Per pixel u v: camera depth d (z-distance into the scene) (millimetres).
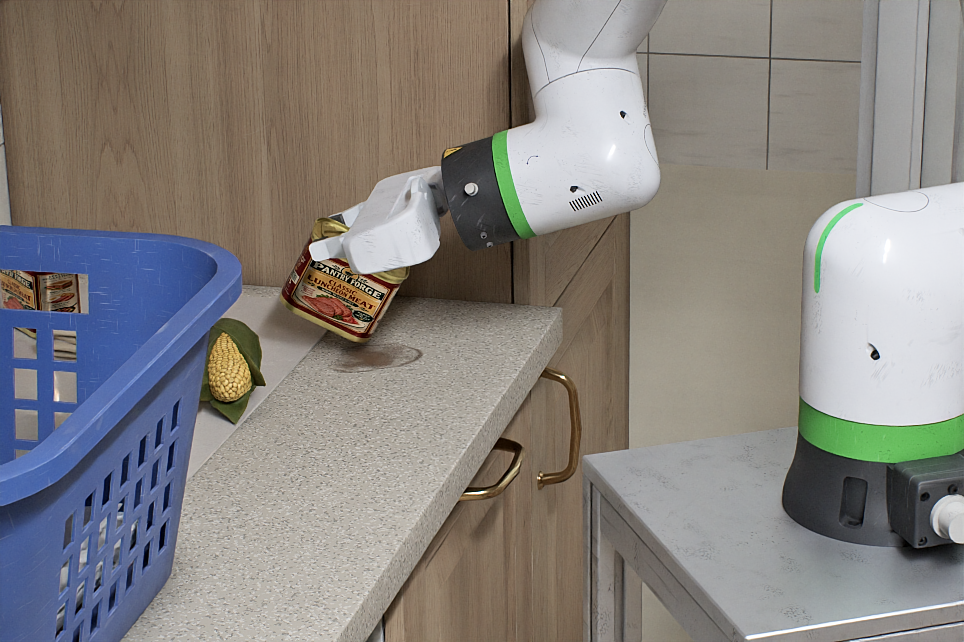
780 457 1901
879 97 2959
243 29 2344
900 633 1645
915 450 1722
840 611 1638
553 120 2106
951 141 3036
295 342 2262
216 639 1680
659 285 2909
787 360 2898
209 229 2431
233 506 1901
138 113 2407
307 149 2371
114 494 1580
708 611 1668
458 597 2167
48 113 2434
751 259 2866
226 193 2411
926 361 1698
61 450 1405
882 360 1698
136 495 1837
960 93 3124
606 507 1873
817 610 1640
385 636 1992
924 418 1714
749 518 1789
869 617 1630
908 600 1653
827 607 1644
